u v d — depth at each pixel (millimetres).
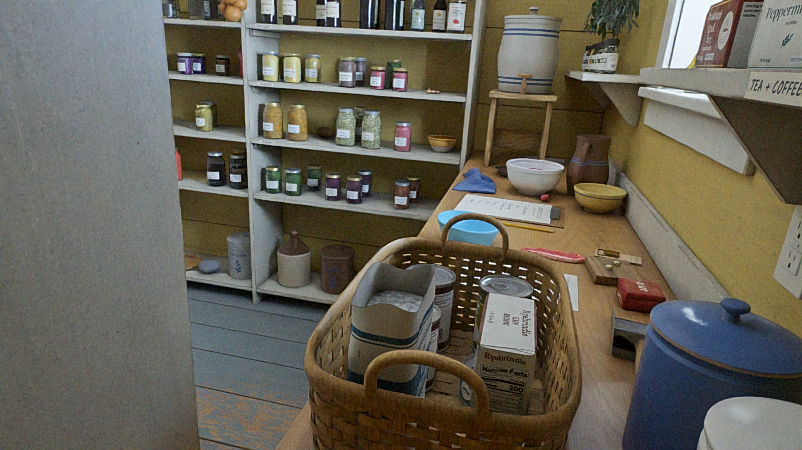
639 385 544
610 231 1366
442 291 708
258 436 1808
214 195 2974
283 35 2592
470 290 793
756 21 538
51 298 268
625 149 1744
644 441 533
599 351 783
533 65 1952
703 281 862
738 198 821
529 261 750
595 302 946
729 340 475
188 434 408
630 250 1231
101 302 301
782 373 446
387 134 2614
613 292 993
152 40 314
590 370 732
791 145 612
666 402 503
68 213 271
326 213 2834
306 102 2669
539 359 737
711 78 435
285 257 2673
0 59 228
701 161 1007
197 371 2146
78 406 295
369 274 511
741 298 767
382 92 2226
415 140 2588
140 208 322
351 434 447
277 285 2742
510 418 400
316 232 2885
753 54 503
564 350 575
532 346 426
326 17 2394
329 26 2259
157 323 353
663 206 1218
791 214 662
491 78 2411
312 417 486
